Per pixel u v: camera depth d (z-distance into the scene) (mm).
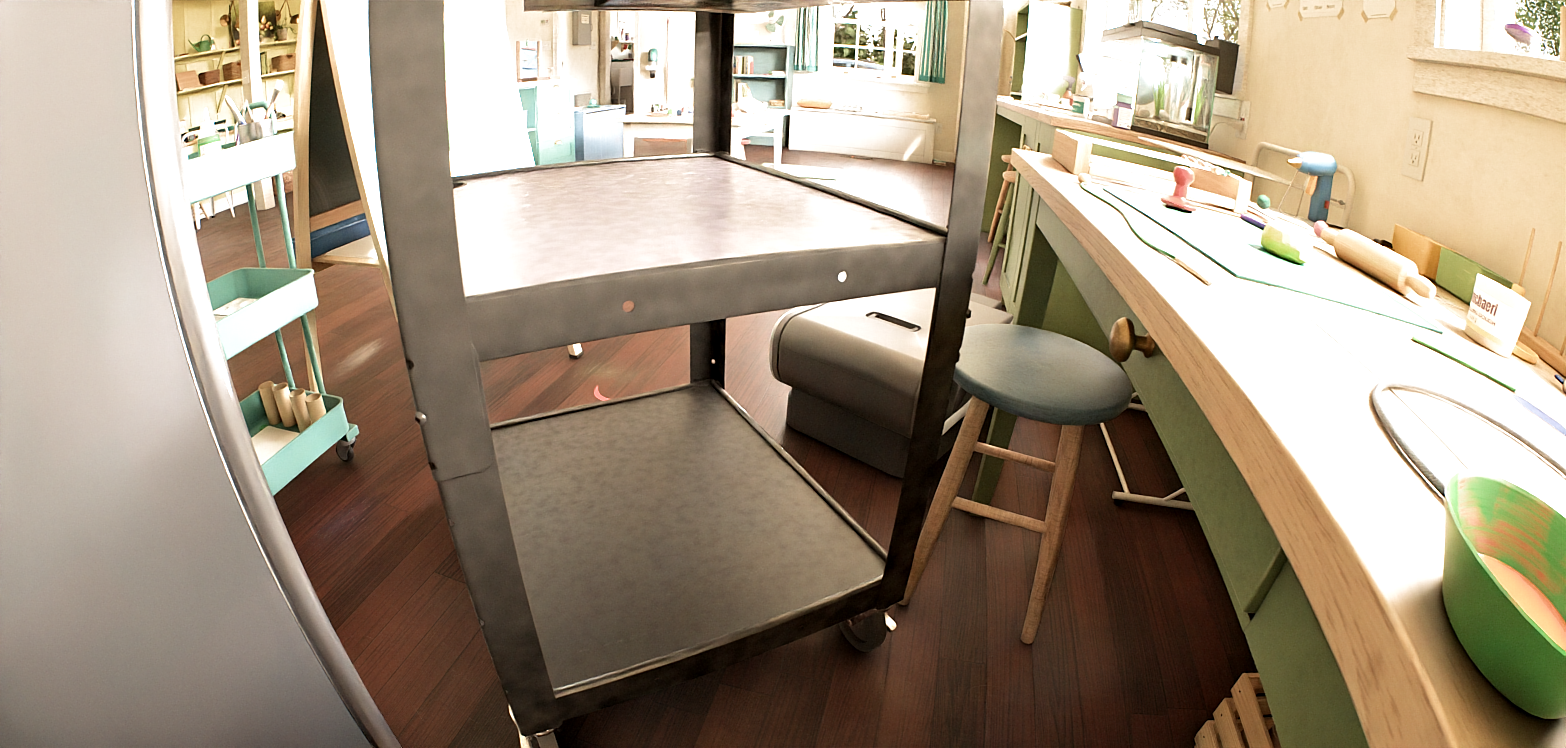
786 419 1632
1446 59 521
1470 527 112
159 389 364
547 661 733
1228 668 898
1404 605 108
